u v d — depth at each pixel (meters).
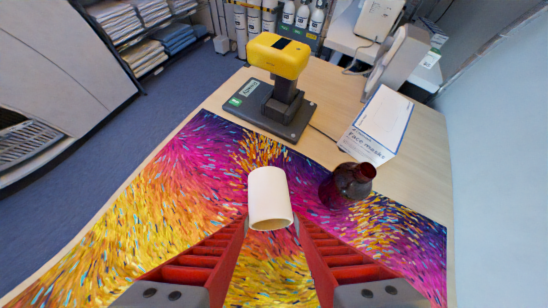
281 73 0.277
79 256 0.226
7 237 0.861
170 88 1.614
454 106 0.468
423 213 0.314
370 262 0.076
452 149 0.413
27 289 0.206
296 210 0.302
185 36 1.671
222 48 1.857
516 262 0.209
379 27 0.544
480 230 0.261
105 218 0.260
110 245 0.240
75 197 0.999
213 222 0.280
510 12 0.406
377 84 0.417
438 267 0.262
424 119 0.460
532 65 0.301
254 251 0.263
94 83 1.071
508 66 0.341
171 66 1.803
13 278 0.779
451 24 0.664
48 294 0.203
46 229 0.887
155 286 0.054
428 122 0.456
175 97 1.554
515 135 0.273
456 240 0.294
